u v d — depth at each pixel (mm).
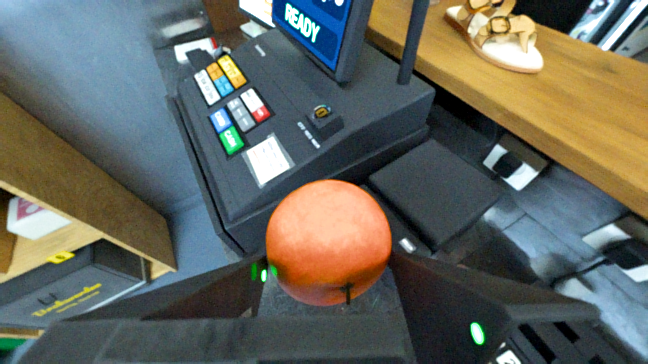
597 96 355
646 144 300
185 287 75
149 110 1084
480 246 450
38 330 1172
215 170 400
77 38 818
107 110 1003
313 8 371
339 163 409
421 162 388
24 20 736
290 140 389
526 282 410
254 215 378
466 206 339
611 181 285
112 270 1063
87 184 996
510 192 494
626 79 376
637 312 379
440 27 499
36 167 793
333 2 332
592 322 374
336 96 415
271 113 429
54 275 941
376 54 475
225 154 410
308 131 388
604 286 402
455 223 325
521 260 431
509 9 445
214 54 822
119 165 1184
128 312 54
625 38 1822
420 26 342
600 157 291
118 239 1011
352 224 118
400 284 127
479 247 451
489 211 489
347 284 125
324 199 125
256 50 534
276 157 380
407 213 339
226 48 822
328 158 383
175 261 1404
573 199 400
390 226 340
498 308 51
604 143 303
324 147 367
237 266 109
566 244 444
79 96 926
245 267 110
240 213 365
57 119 940
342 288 126
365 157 435
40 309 1004
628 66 395
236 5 980
